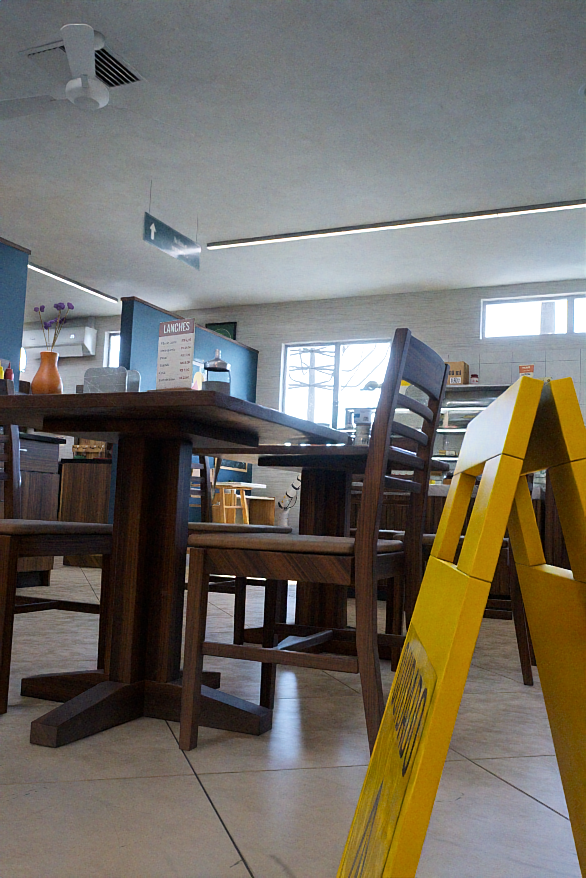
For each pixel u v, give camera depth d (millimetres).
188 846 1229
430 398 1954
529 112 4356
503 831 1344
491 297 7569
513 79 4040
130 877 1117
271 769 1615
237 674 2543
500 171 5102
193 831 1287
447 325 7720
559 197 5465
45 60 4016
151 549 2014
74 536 2180
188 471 2054
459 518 536
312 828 1320
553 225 5979
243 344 8240
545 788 1573
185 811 1371
